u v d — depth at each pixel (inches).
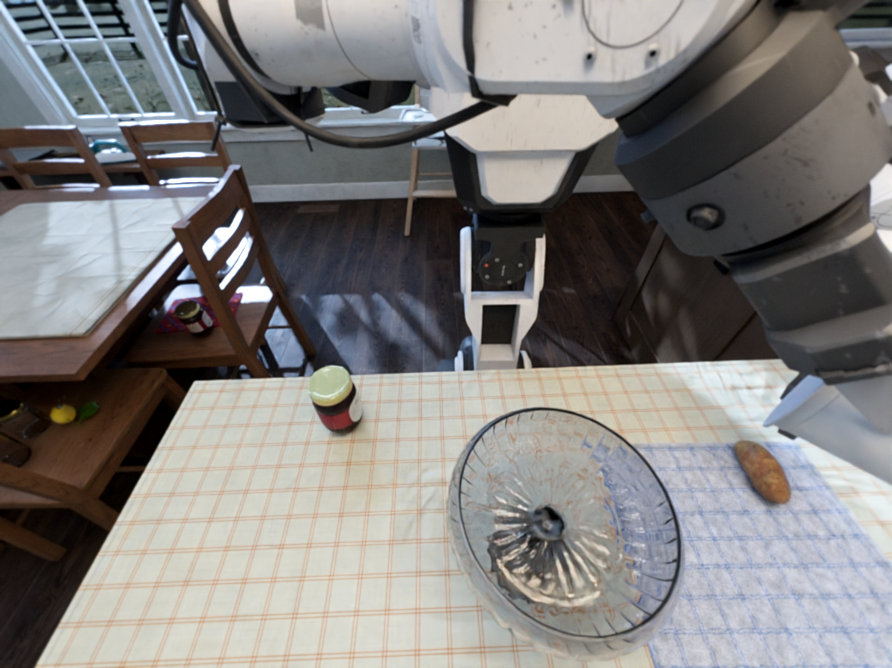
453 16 5.65
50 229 49.69
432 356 71.27
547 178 21.24
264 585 20.42
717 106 5.54
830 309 6.68
